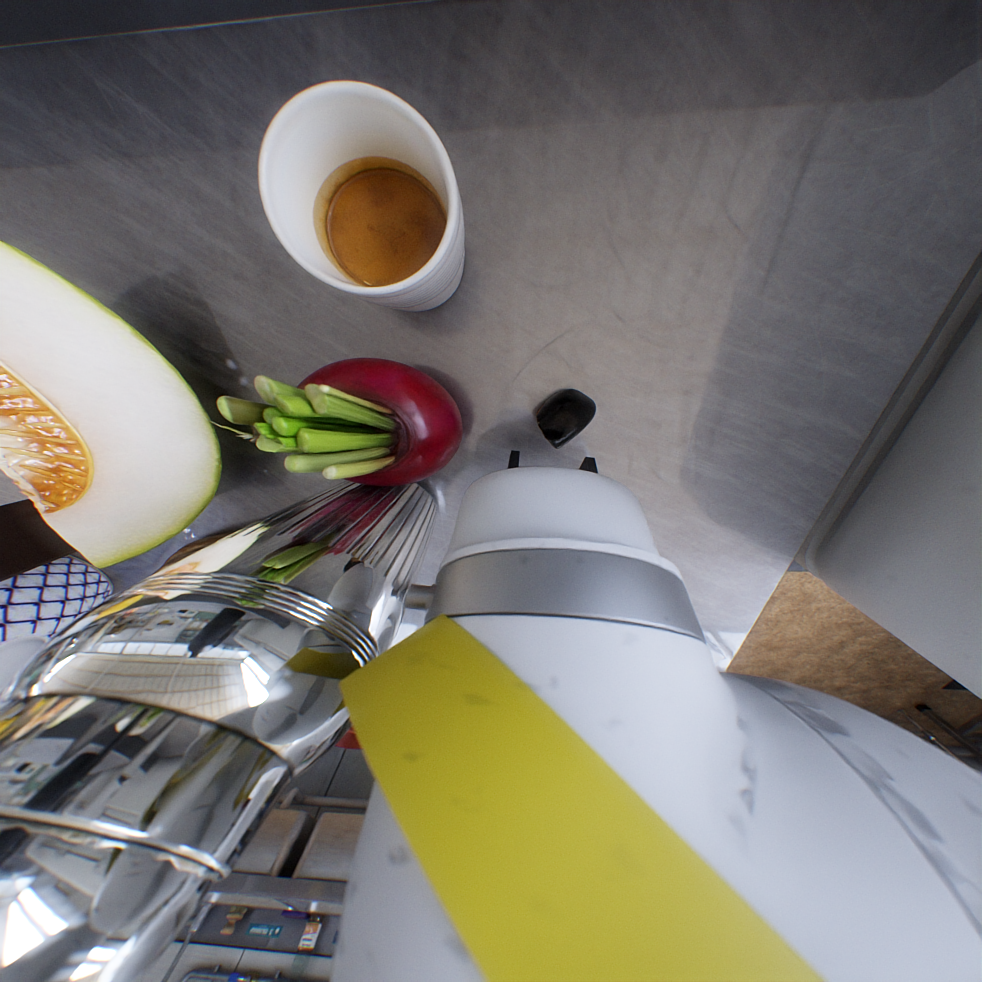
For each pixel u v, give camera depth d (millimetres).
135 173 146
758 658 1635
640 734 51
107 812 52
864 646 1540
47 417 150
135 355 159
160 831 55
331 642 88
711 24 115
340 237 129
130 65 129
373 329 174
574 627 63
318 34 122
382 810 52
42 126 140
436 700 55
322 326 175
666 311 162
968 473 173
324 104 93
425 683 59
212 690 69
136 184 148
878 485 217
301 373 189
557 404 168
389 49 123
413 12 118
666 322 164
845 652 1571
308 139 101
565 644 60
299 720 77
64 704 62
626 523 105
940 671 1604
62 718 60
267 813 73
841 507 245
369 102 92
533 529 97
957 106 122
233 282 166
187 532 260
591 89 125
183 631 74
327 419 117
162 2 114
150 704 65
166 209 152
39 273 134
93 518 167
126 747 59
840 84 121
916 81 119
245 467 225
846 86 121
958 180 132
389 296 119
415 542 159
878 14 112
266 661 76
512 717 51
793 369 172
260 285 166
